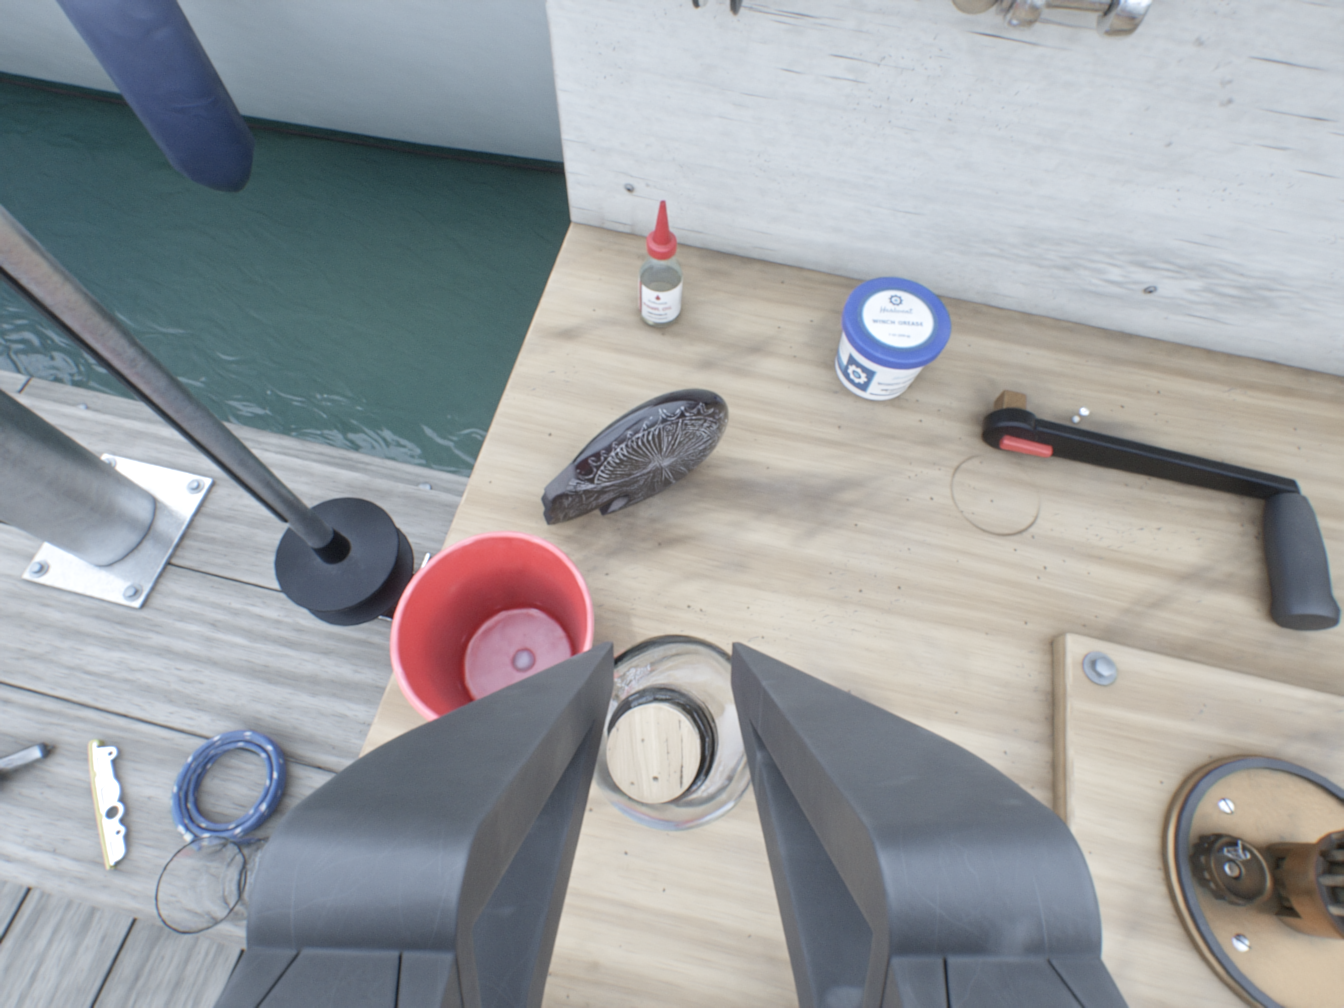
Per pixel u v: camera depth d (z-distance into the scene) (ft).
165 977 3.677
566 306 1.932
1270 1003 1.195
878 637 1.557
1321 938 1.250
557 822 0.356
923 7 1.359
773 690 0.359
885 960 0.211
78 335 1.283
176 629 2.664
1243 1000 1.219
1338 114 1.353
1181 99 1.395
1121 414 1.830
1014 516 1.694
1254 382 1.886
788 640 1.548
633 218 1.997
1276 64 1.305
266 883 0.212
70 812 2.387
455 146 7.738
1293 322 1.787
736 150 1.729
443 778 0.255
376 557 2.350
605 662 0.434
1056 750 1.445
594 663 0.409
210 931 2.251
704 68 1.567
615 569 1.608
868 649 1.544
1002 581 1.622
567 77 1.664
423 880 0.212
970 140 1.568
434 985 0.202
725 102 1.626
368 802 0.236
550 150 7.447
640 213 1.975
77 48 6.957
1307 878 1.189
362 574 2.322
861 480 1.725
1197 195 1.557
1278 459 1.784
